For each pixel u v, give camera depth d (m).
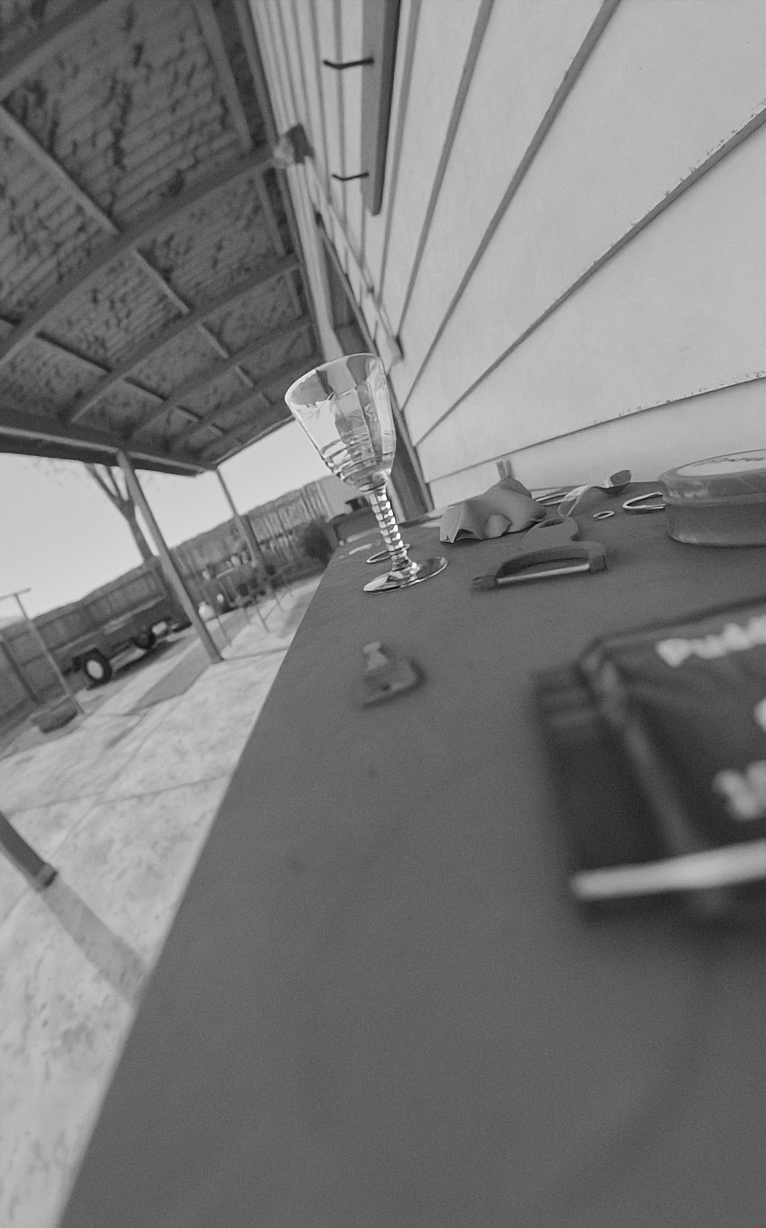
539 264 0.296
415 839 0.068
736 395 0.181
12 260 0.940
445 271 0.486
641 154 0.133
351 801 0.085
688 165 0.112
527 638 0.125
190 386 2.804
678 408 0.239
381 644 0.175
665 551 0.140
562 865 0.050
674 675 0.060
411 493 2.265
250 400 3.931
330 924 0.056
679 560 0.127
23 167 0.632
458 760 0.084
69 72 0.432
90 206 0.908
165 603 6.037
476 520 0.304
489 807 0.068
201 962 0.054
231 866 0.077
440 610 0.187
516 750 0.079
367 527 2.923
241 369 3.071
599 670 0.078
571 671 0.087
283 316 2.575
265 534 7.266
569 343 0.328
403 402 1.158
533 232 0.278
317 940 0.054
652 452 0.289
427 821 0.071
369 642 0.183
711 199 0.119
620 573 0.140
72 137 0.636
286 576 7.527
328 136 0.574
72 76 0.451
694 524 0.129
